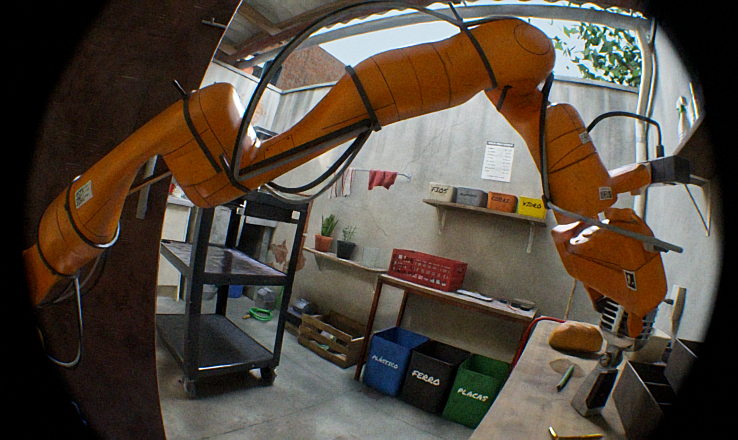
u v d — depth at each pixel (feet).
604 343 1.954
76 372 1.611
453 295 5.514
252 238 10.372
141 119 1.915
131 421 1.935
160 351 4.818
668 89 2.730
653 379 0.868
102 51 1.533
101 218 0.738
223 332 5.550
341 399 5.345
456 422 5.005
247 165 0.872
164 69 1.936
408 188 7.745
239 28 8.115
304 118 0.907
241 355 4.872
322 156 9.492
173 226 7.327
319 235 8.378
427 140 7.609
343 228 8.033
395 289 7.592
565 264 1.171
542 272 5.770
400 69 0.788
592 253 0.859
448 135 7.311
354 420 4.691
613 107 5.057
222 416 3.737
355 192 8.617
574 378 1.231
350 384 6.052
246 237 10.585
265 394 4.816
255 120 10.636
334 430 4.262
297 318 8.007
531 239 5.978
